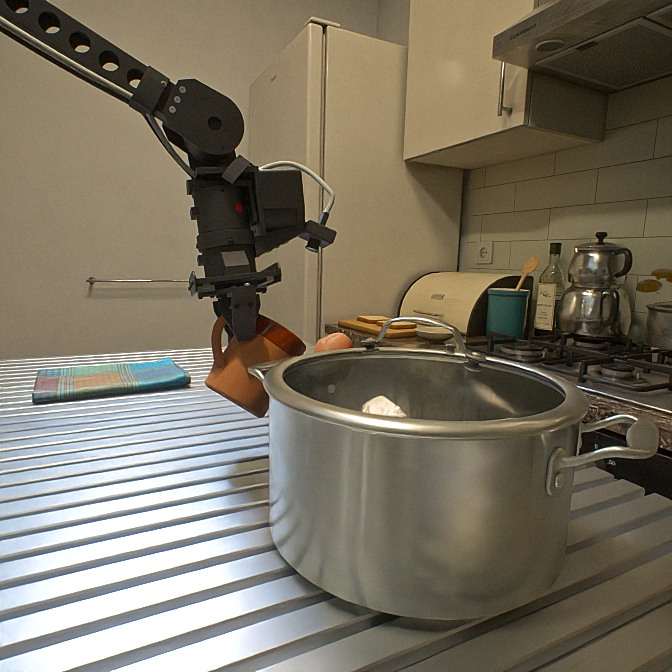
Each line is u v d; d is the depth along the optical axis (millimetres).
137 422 632
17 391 759
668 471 651
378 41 1561
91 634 279
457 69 1387
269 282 542
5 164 1751
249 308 479
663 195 1203
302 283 1595
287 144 1652
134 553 358
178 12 1932
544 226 1524
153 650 273
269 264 1884
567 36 985
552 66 1121
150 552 363
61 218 1857
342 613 300
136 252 2000
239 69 2075
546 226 1517
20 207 1792
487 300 1424
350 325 1516
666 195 1197
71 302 1918
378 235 1676
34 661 259
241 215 506
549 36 987
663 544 386
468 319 1420
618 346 1277
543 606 325
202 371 920
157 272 2050
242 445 564
